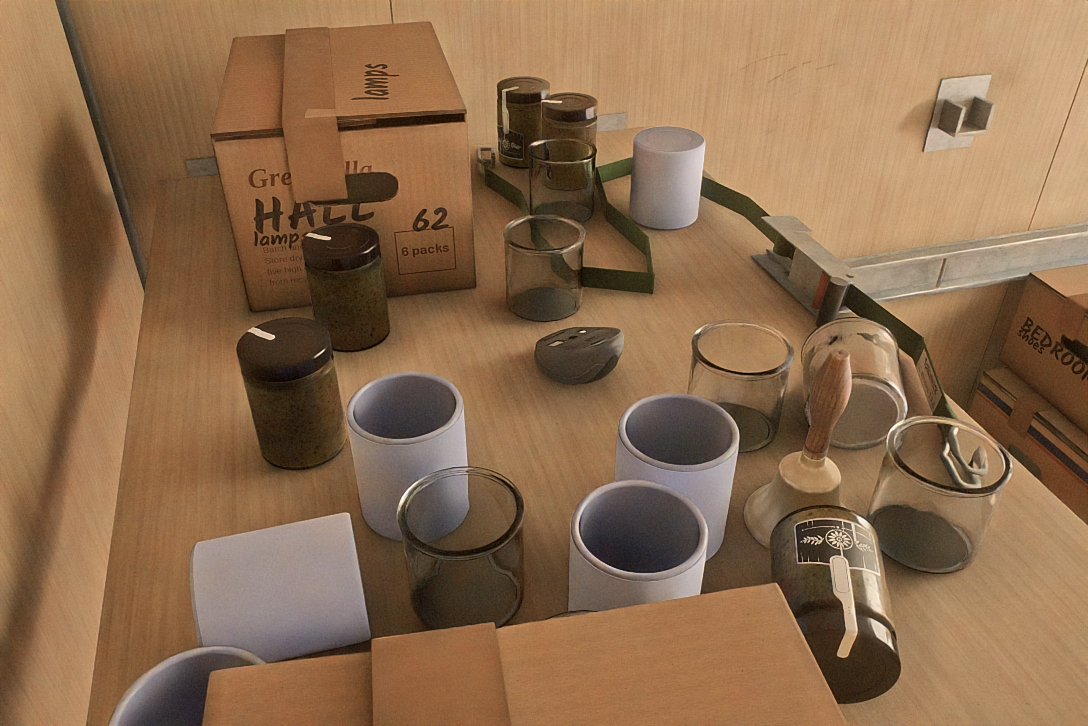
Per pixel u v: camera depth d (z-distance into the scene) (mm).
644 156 1043
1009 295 1881
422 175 888
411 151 871
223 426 788
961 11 1467
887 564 656
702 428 664
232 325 919
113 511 968
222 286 983
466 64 1294
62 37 1100
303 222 891
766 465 744
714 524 636
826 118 1512
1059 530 683
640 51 1355
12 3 914
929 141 1594
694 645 360
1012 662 588
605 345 788
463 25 1262
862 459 749
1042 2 1499
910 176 1631
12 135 842
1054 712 558
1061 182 1740
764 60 1420
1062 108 1638
